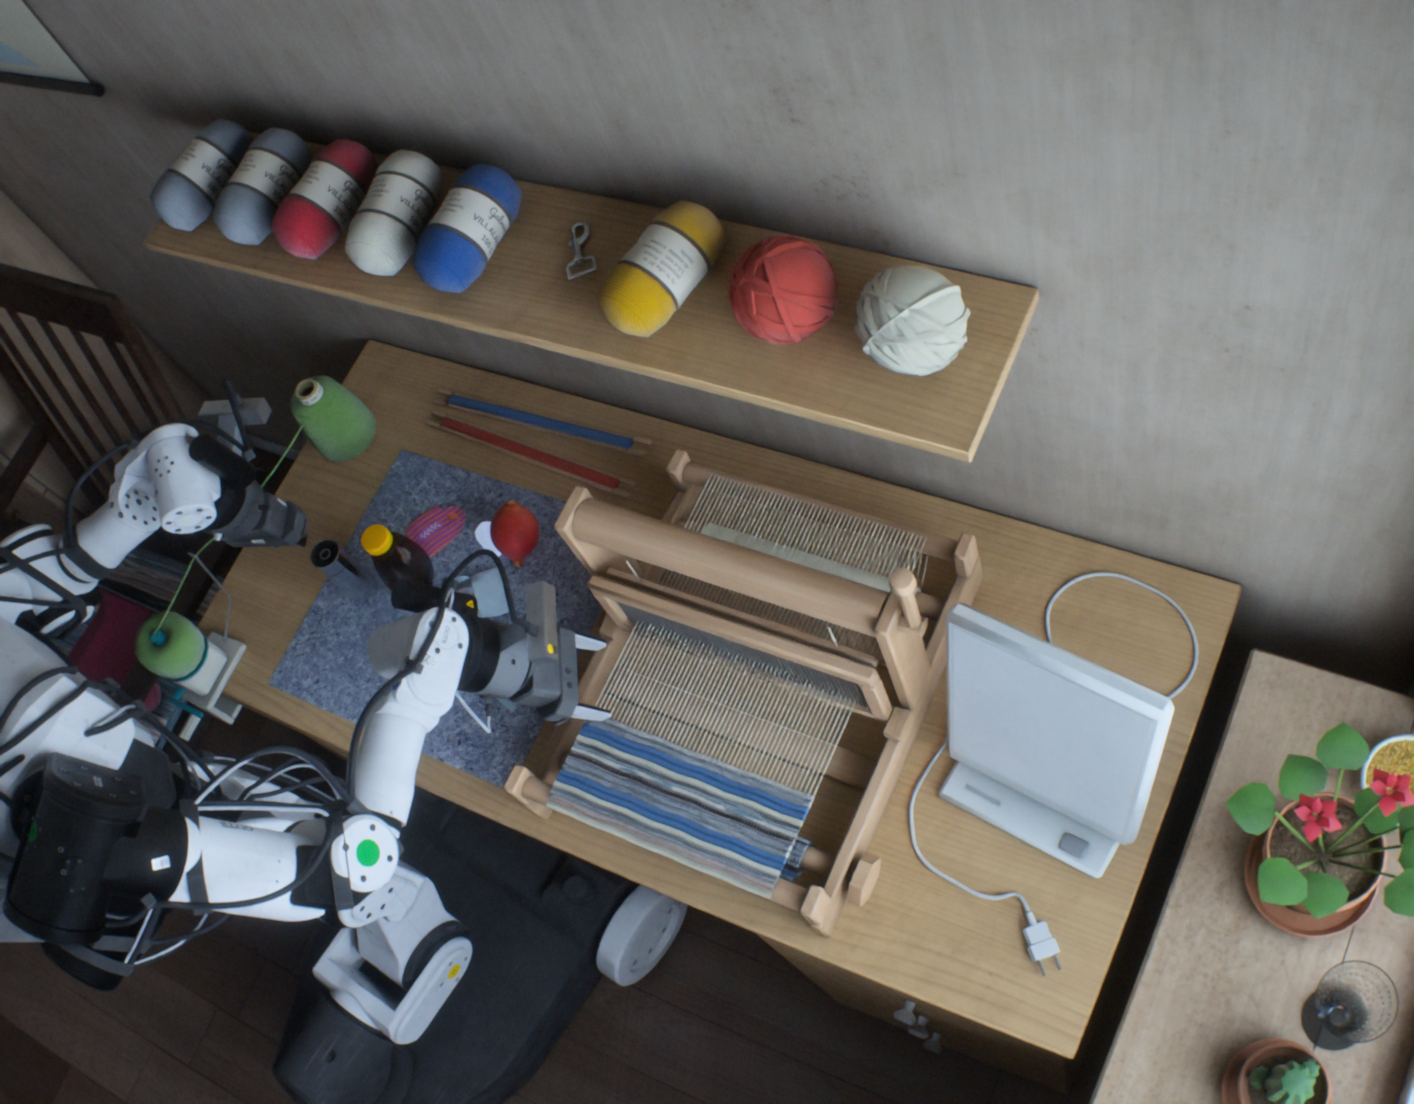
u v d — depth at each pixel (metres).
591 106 1.378
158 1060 2.553
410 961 2.155
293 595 2.044
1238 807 1.321
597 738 1.688
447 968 2.179
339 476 2.123
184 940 1.625
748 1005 2.339
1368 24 0.873
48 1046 2.623
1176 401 1.400
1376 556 1.489
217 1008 2.575
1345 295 1.133
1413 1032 1.390
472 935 2.339
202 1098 2.497
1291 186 1.049
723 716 1.766
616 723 1.690
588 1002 2.409
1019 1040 1.571
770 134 1.296
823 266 1.318
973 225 1.287
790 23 1.140
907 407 1.305
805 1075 2.262
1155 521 1.652
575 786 1.667
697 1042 2.331
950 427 1.284
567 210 1.527
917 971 1.583
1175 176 1.102
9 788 1.234
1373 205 1.023
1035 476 1.686
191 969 2.625
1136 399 1.431
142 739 1.450
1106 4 0.969
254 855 1.294
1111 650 1.697
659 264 1.364
